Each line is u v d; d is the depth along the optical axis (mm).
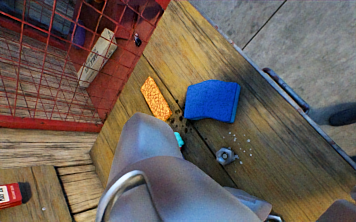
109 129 575
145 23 579
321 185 241
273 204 282
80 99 887
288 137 260
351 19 784
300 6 891
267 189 285
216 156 321
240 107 300
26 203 455
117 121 541
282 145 266
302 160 252
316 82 881
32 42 913
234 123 309
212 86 300
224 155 327
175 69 379
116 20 673
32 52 866
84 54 865
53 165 561
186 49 357
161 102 397
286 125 260
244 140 301
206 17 325
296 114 251
